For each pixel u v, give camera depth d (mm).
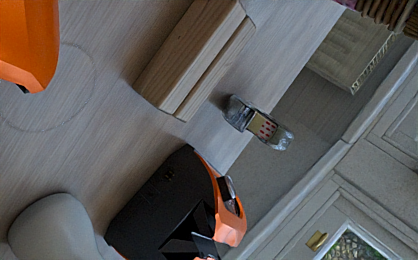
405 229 890
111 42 256
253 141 1049
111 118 302
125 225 387
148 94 287
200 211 382
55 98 249
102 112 290
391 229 894
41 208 287
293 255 883
